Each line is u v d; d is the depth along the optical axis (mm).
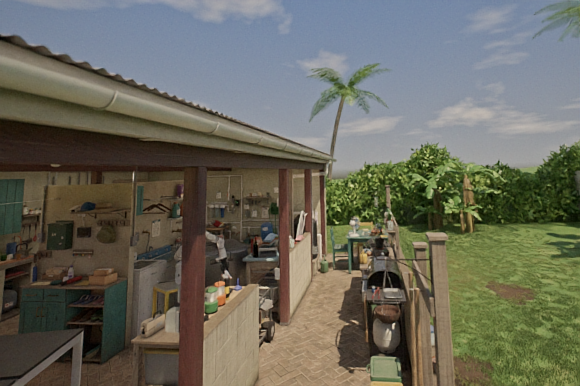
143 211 5159
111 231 4106
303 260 5615
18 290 5259
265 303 4143
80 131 1405
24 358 2484
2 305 4949
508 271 6513
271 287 4783
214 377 2456
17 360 2459
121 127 1382
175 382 2400
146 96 1544
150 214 5425
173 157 2054
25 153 1178
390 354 3563
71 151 1359
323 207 8199
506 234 9978
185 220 2297
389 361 2886
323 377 3320
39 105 1043
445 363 1446
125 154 1655
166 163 1982
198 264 2274
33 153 1206
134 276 4224
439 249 1504
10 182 5355
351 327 4364
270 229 8018
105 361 3706
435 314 1477
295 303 4951
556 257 7347
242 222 8418
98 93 1126
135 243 4189
